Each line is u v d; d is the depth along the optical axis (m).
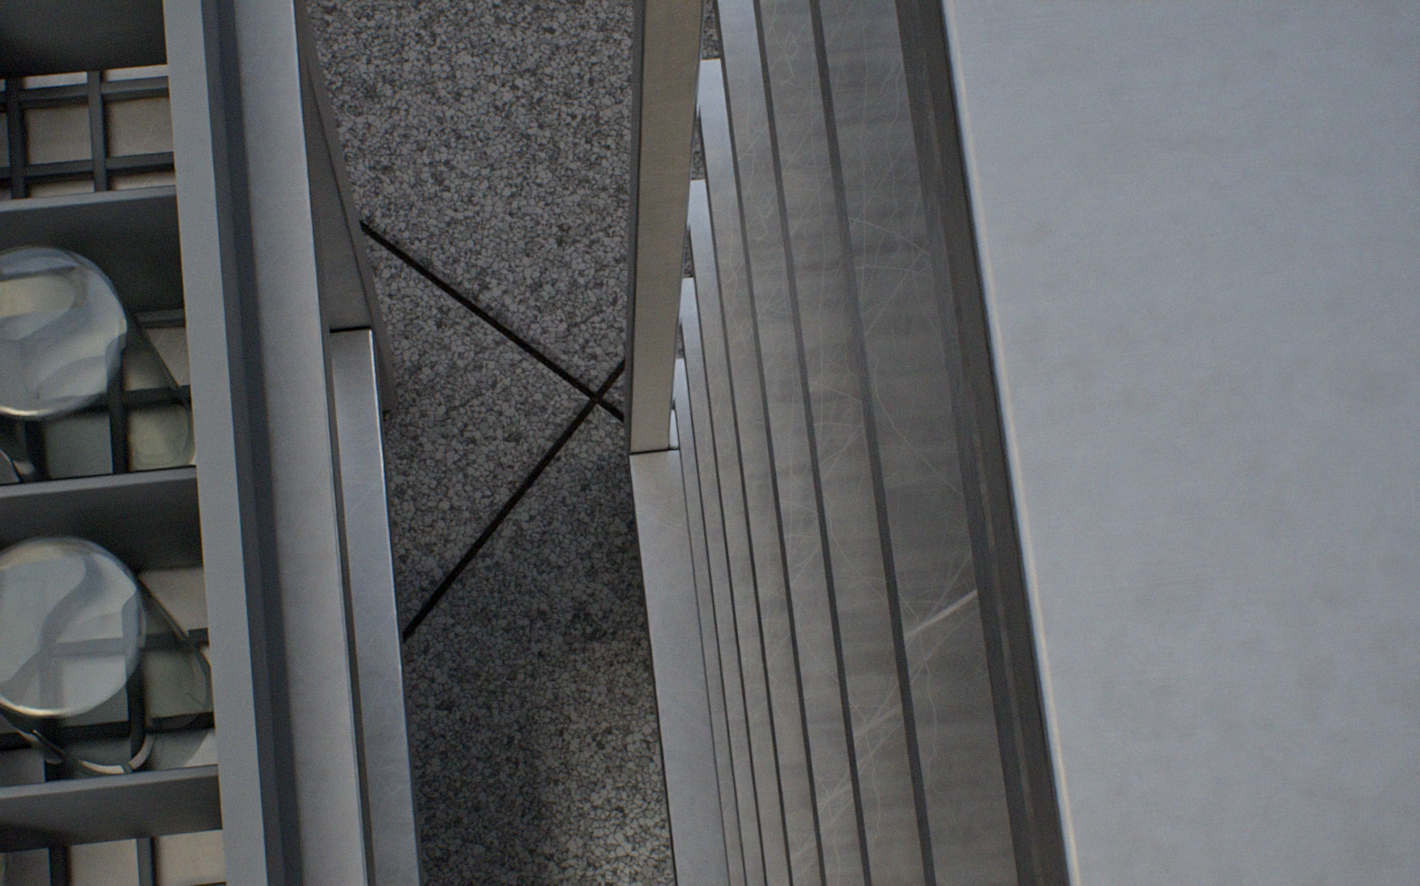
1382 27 0.397
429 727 1.926
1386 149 0.392
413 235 2.013
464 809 1.913
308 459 1.075
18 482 1.058
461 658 1.938
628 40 2.056
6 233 0.977
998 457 0.385
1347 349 0.385
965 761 0.704
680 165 1.309
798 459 1.032
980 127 0.391
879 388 0.727
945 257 0.581
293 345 1.086
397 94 2.039
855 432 0.879
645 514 1.785
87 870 1.034
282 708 1.021
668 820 1.739
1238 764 0.370
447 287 2.015
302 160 1.104
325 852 1.038
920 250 0.737
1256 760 0.370
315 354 1.085
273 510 1.039
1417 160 0.392
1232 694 0.373
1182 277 0.387
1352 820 0.369
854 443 0.879
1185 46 0.395
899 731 0.857
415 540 1.957
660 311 1.518
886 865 0.847
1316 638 0.375
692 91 1.224
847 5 0.753
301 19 1.150
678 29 1.158
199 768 0.913
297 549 1.066
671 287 1.481
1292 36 0.396
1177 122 0.392
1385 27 0.397
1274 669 0.374
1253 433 0.381
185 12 0.957
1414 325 0.386
